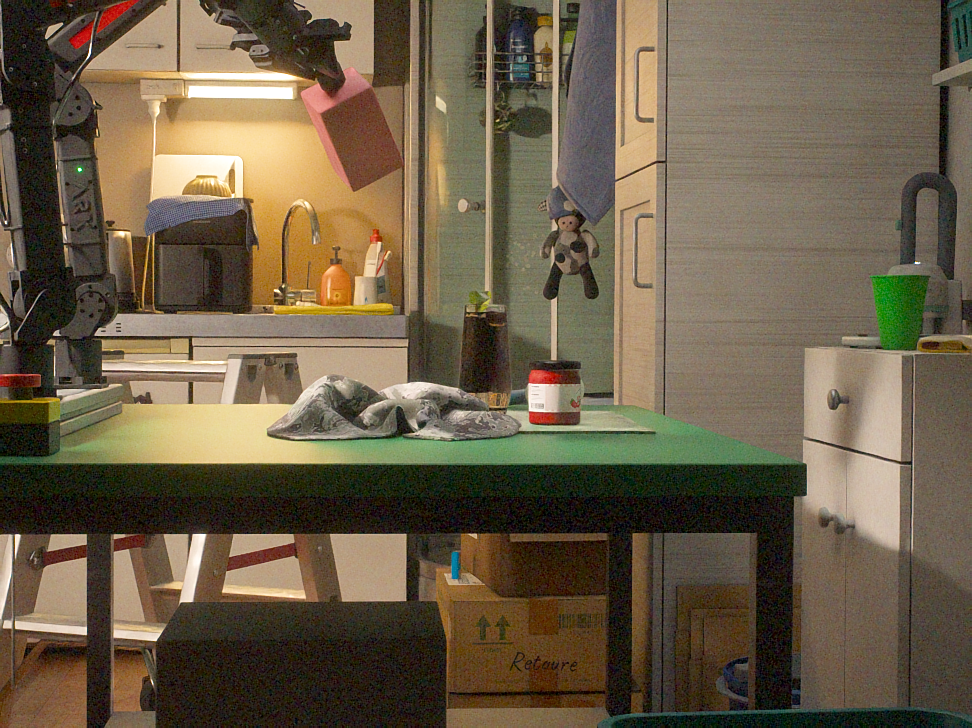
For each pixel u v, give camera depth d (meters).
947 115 3.441
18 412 1.844
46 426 1.846
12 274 2.122
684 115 3.383
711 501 1.815
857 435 2.596
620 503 1.809
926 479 2.402
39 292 2.100
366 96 2.373
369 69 4.885
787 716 1.511
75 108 2.459
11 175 2.097
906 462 2.466
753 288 3.401
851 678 2.618
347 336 4.581
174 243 4.787
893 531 2.425
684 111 3.383
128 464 1.768
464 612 3.229
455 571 3.476
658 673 3.406
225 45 4.825
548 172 5.175
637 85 3.403
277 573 4.603
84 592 4.565
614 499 1.809
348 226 5.173
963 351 2.445
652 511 1.812
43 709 4.015
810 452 2.847
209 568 3.307
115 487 1.767
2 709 3.405
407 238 5.119
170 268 4.775
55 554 3.529
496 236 5.167
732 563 3.411
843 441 2.667
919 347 2.463
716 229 3.393
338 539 4.614
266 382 3.521
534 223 5.175
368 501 1.793
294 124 5.154
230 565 3.434
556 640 3.245
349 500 1.792
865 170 3.413
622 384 3.817
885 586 2.459
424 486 1.786
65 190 2.476
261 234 5.154
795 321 3.409
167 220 4.773
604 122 4.139
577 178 4.169
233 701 2.007
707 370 3.398
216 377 3.440
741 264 3.399
